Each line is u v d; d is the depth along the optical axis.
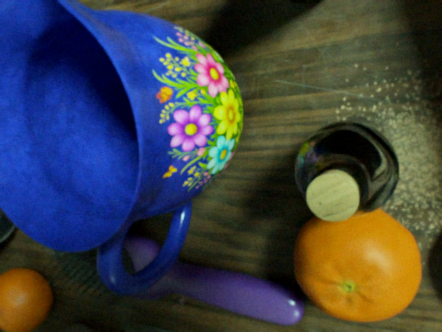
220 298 0.233
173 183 0.135
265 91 0.204
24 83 0.153
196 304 0.267
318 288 0.164
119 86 0.212
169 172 0.129
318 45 0.186
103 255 0.151
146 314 0.295
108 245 0.151
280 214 0.218
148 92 0.109
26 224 0.142
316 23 0.184
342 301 0.162
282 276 0.228
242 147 0.219
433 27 0.161
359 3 0.173
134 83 0.102
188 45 0.139
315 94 0.192
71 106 0.190
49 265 0.340
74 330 0.326
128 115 0.224
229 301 0.230
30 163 0.159
